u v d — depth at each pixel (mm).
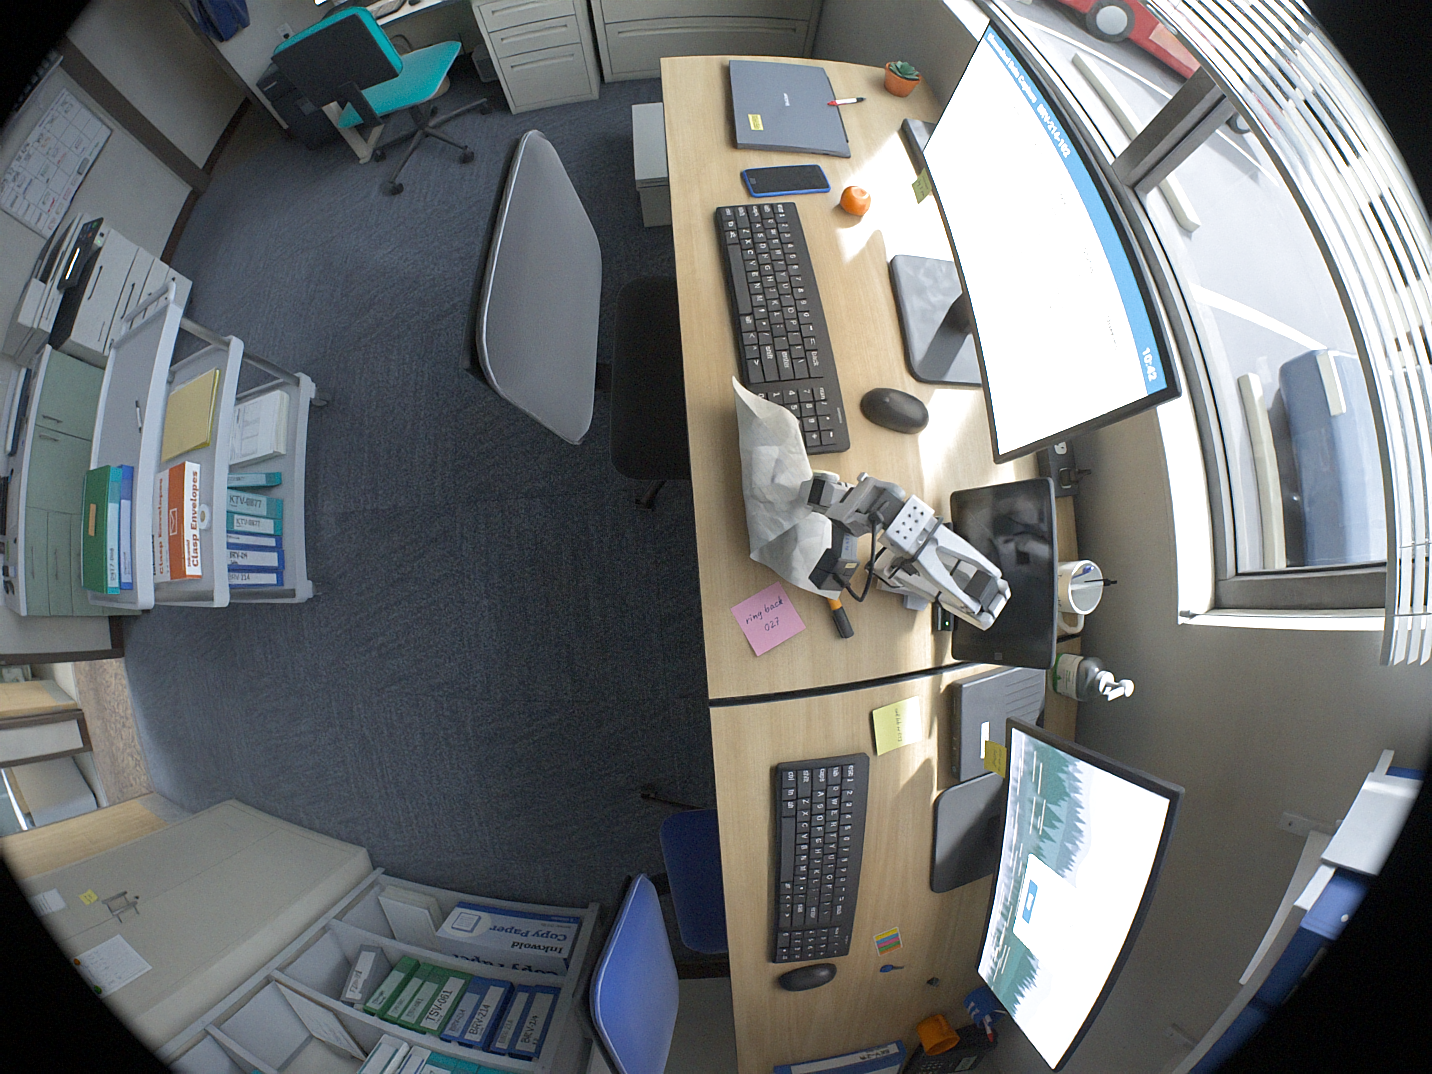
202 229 1665
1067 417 421
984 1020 461
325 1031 425
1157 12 174
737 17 1353
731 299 727
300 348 1521
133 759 1219
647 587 1407
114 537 552
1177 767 394
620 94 1675
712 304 734
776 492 635
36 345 574
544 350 602
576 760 1335
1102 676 528
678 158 778
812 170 765
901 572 545
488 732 1343
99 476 540
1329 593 215
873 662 664
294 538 1207
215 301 1576
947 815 614
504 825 1297
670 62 826
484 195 1598
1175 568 458
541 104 1645
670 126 791
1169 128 346
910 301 726
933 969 568
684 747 1343
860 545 686
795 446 648
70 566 826
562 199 620
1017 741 501
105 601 560
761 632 669
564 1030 644
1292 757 185
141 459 611
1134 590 562
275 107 1235
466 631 1386
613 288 1531
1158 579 508
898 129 799
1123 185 511
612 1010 394
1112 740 562
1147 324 285
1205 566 451
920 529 452
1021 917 395
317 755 1310
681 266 744
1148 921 309
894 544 455
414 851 1268
